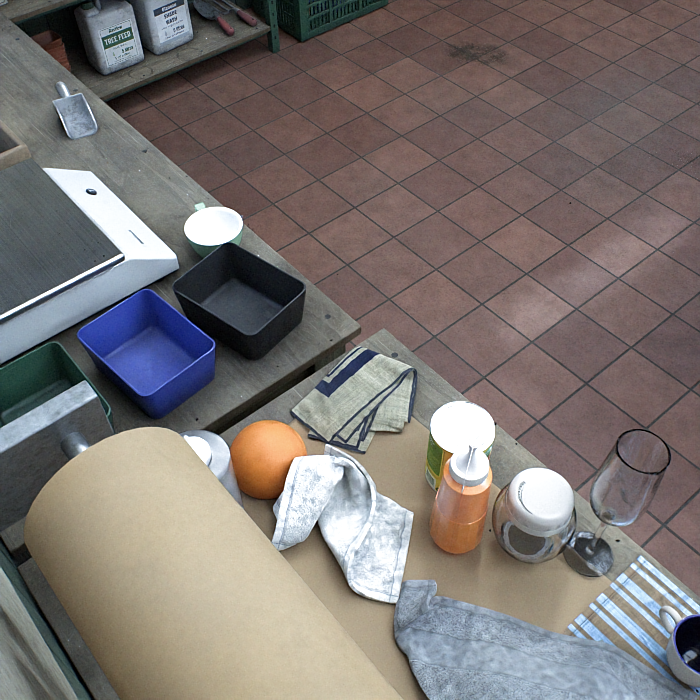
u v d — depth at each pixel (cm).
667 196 269.1
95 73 304.1
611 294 240.0
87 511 46.8
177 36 312.0
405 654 85.0
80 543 46.2
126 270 120.7
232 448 97.0
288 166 283.8
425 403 106.6
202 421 110.3
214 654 41.0
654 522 190.8
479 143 290.5
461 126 297.6
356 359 108.8
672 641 79.6
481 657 82.5
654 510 192.9
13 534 99.6
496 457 100.9
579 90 311.7
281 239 258.8
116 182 145.1
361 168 282.2
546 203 267.9
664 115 299.7
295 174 280.7
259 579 44.5
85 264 116.0
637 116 299.6
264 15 350.6
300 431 104.0
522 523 84.6
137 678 42.4
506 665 81.2
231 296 125.4
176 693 40.8
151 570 44.0
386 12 355.1
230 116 304.7
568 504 84.1
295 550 93.1
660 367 221.5
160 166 148.0
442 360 224.6
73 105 158.3
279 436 95.7
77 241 119.3
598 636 85.8
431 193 272.5
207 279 123.0
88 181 136.8
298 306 117.1
